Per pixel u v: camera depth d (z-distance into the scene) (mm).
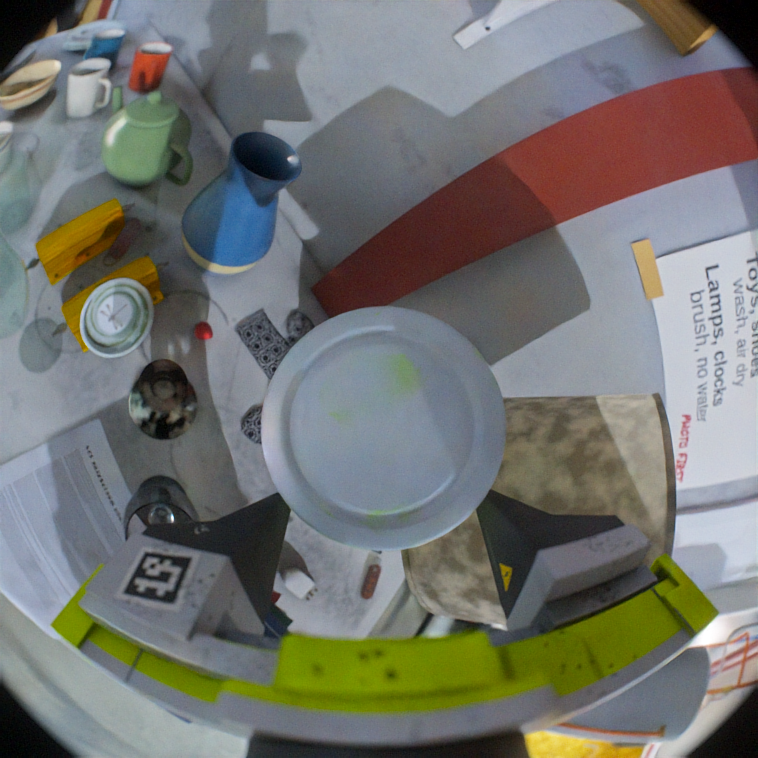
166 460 280
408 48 198
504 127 223
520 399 255
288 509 116
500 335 389
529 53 147
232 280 378
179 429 294
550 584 53
